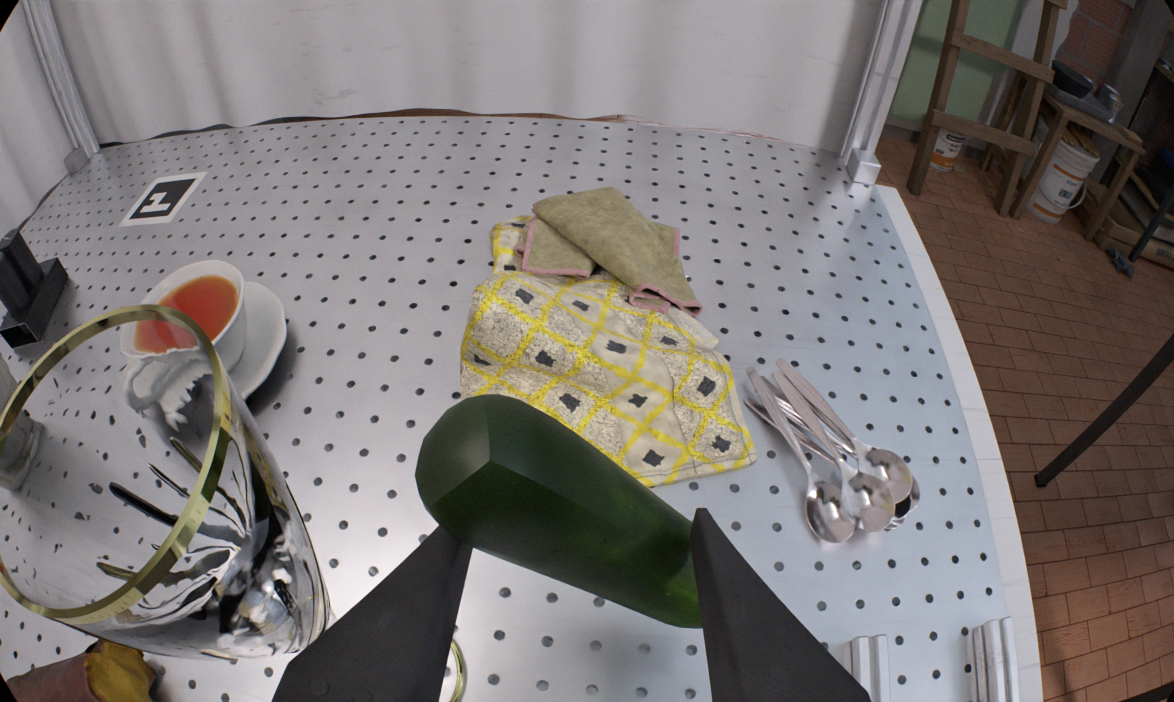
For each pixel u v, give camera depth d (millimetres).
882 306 451
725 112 598
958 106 1896
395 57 571
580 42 540
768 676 123
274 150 576
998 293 1526
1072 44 1521
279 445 349
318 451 349
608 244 416
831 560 316
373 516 324
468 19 527
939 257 1607
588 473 170
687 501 340
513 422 155
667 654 282
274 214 500
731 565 167
